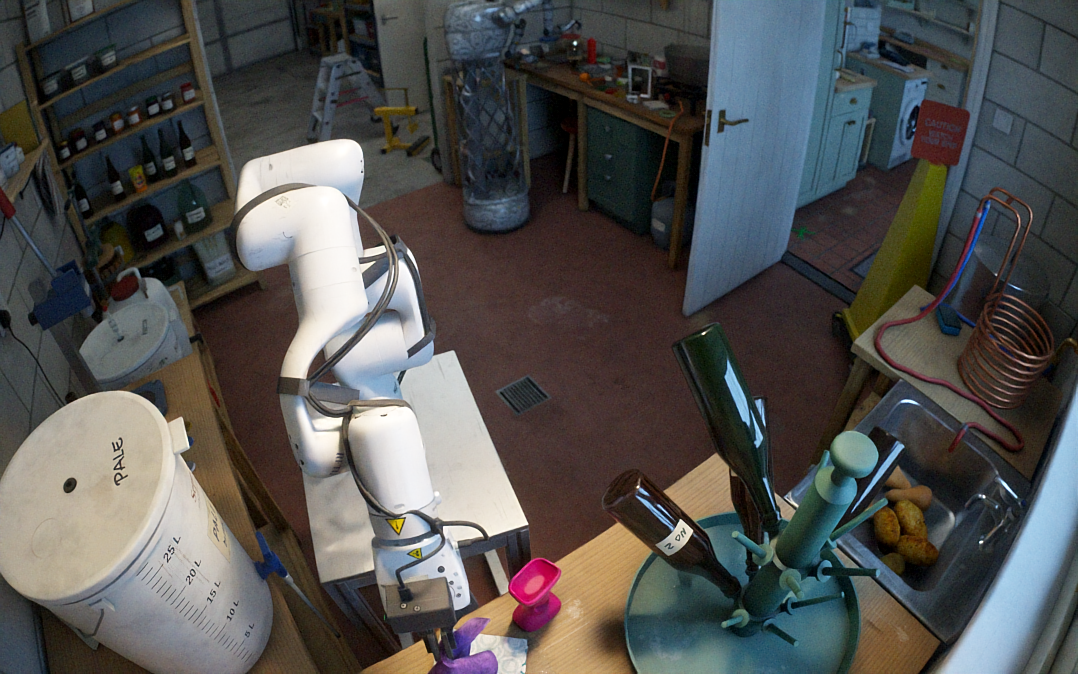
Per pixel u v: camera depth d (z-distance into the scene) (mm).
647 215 3285
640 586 882
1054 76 1328
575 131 3442
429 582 565
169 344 1472
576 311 2847
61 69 1982
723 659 769
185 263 3045
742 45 1970
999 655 509
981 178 1860
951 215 2069
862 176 4013
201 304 2912
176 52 2370
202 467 1089
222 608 685
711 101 2062
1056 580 562
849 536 911
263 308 2992
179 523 603
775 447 2167
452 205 3708
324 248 624
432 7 3090
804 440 2179
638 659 786
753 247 2832
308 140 4757
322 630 1543
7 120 1322
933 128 1747
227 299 3080
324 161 698
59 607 458
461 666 633
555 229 3424
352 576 896
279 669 774
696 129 2550
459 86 3456
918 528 1041
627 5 3185
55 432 633
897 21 4932
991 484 966
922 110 1710
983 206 1057
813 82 2408
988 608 569
